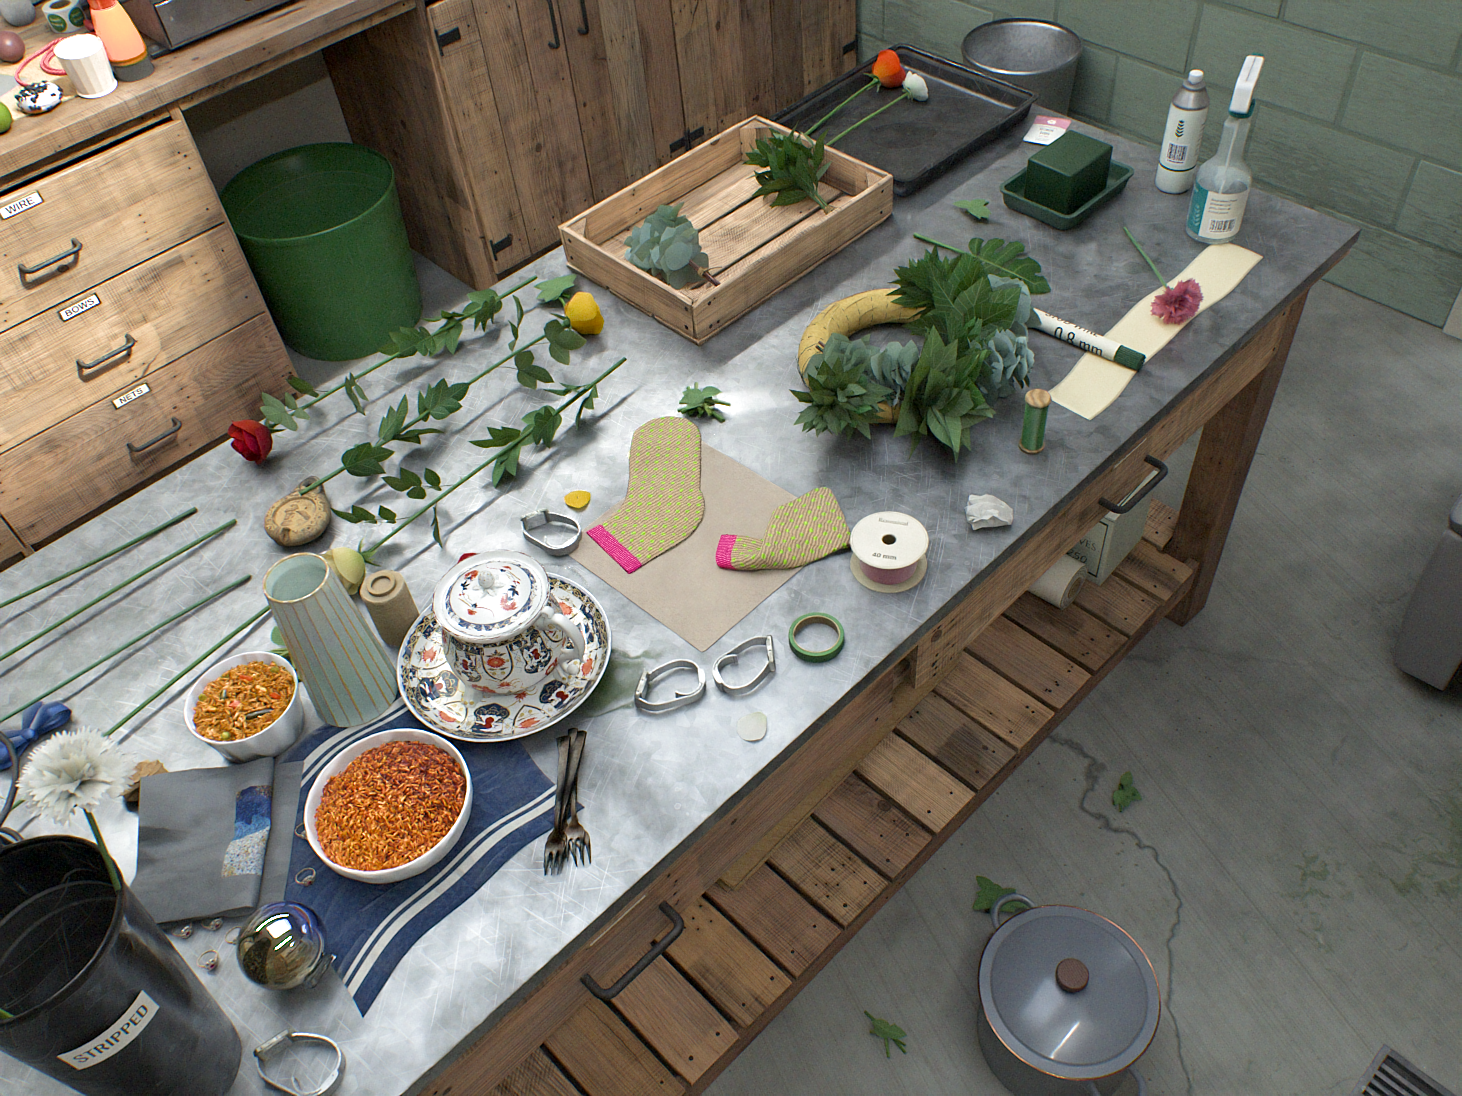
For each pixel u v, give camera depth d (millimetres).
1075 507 1620
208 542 1562
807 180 1905
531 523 1528
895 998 2012
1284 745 2272
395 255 3136
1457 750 2239
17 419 2551
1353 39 2767
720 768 1286
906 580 1435
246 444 1612
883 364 1542
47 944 1006
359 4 2621
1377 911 2050
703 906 1909
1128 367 1655
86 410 2647
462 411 1696
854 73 2171
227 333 2794
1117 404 1610
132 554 1558
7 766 1347
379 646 1349
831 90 2149
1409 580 2504
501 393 1716
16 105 2394
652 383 1706
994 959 1848
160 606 1495
